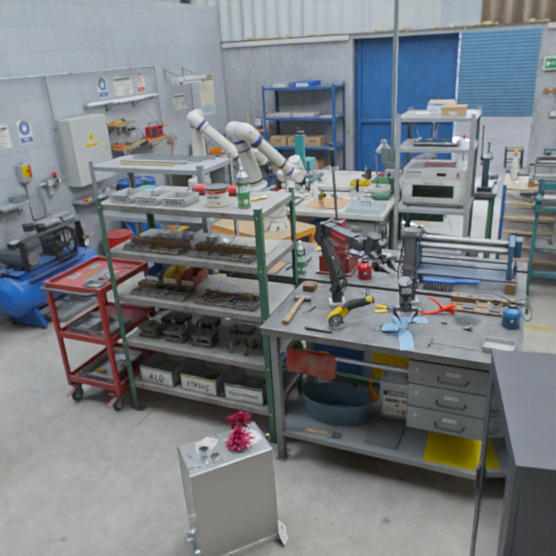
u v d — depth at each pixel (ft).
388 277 10.547
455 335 8.362
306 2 23.190
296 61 24.157
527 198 16.044
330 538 8.409
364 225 15.245
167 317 11.668
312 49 23.693
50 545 8.560
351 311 9.292
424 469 9.655
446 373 8.068
